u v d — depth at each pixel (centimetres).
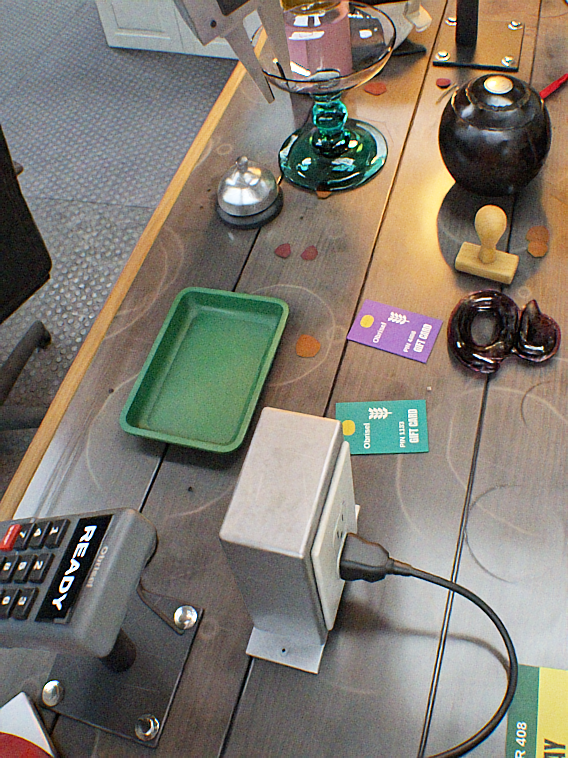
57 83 294.9
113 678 58.2
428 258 80.5
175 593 62.3
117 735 55.8
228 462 69.0
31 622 44.9
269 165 93.3
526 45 102.1
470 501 63.5
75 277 225.4
